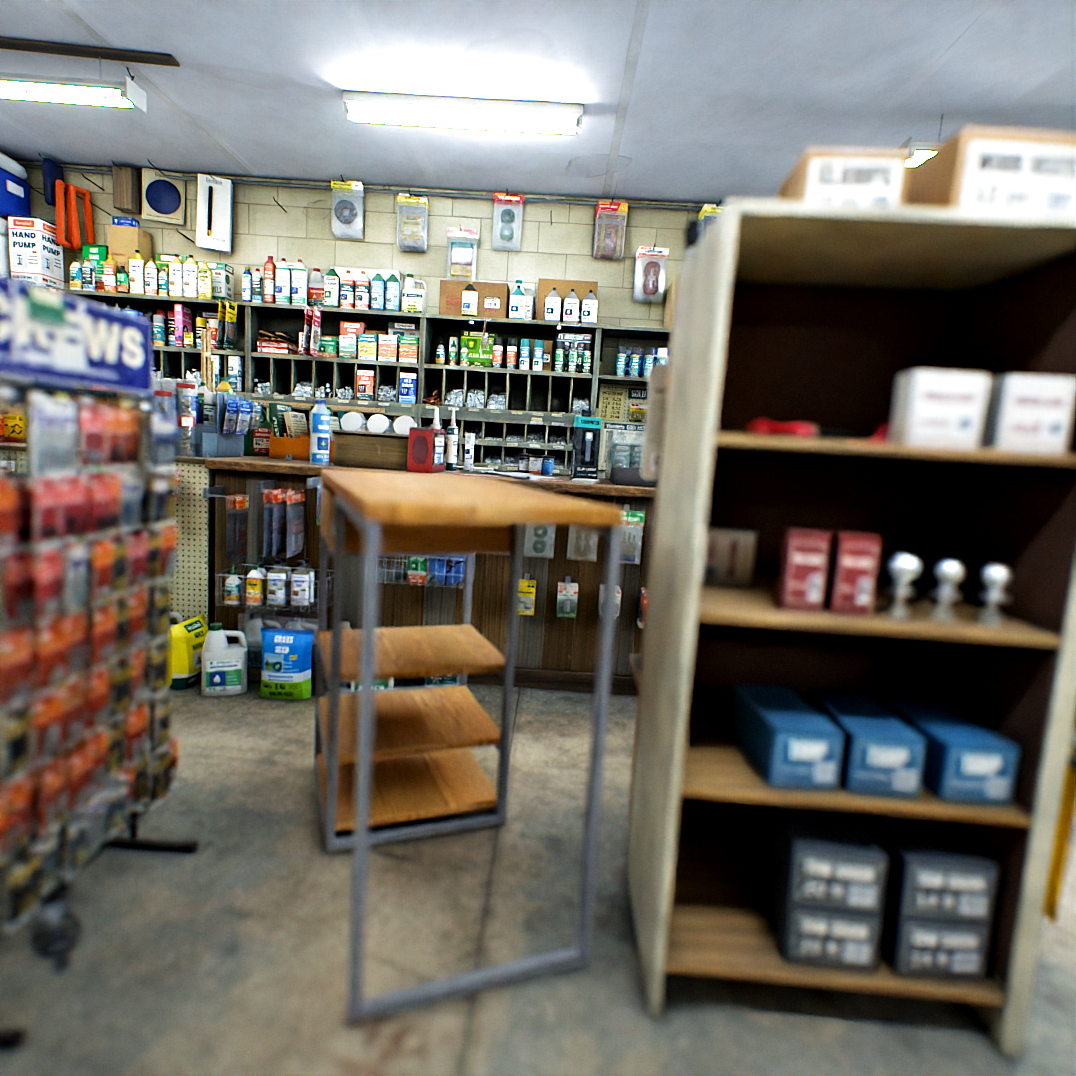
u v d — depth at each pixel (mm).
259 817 1925
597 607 3029
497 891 1671
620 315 4733
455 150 4033
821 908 1324
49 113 3966
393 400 4628
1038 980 1515
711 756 1405
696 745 1453
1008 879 1307
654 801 1429
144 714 1562
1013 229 1155
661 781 1365
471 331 4568
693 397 1303
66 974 1358
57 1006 1285
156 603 1572
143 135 4157
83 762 1366
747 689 1488
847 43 2807
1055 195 1204
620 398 4780
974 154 1189
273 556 2820
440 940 1499
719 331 1161
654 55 2960
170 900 1576
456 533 1809
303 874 1691
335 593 1692
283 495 2879
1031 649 1281
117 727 1504
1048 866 1263
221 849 1772
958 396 1190
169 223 4760
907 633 1217
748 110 3370
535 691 3040
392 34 2936
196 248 4775
